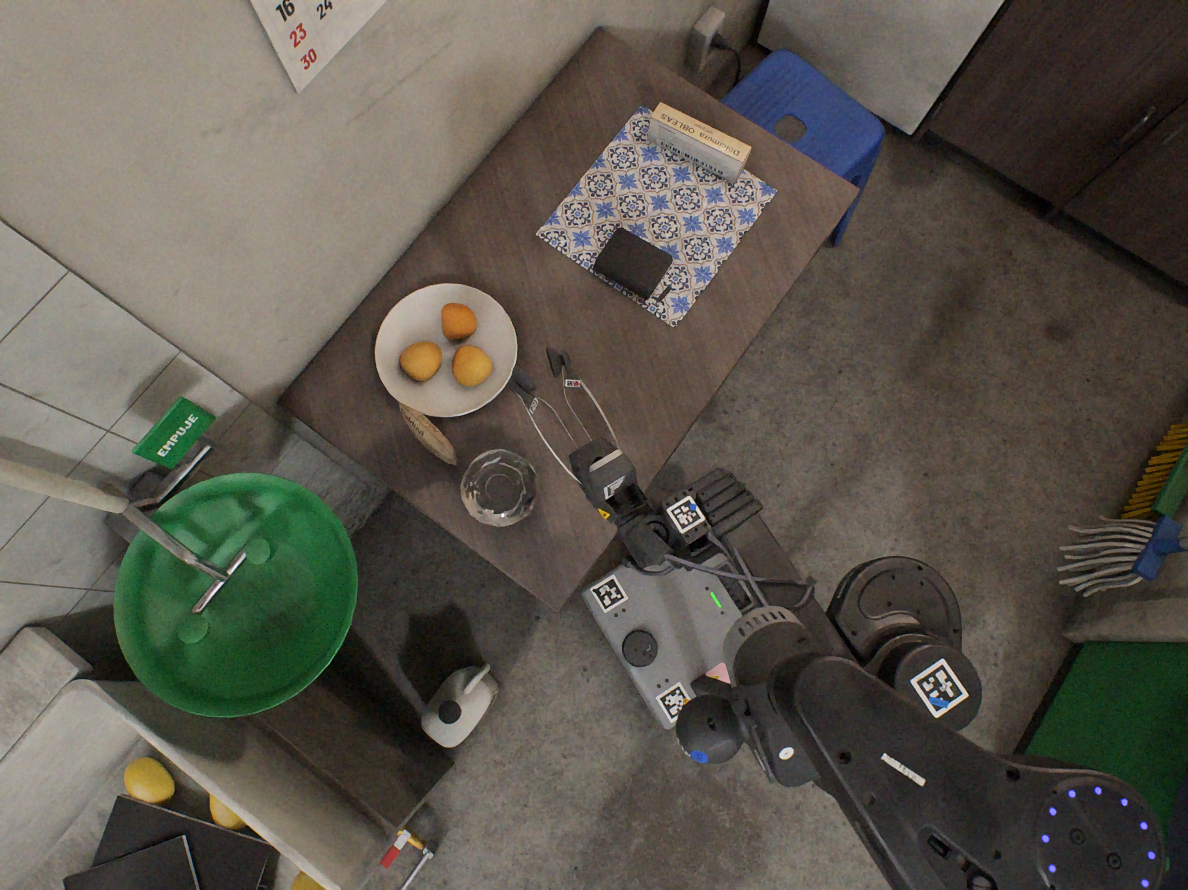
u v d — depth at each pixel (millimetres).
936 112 1956
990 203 2071
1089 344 1982
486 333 1164
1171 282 2021
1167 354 1979
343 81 848
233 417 1055
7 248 618
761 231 1216
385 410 1139
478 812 1702
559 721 1749
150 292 793
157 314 821
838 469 1895
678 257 1201
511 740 1738
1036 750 1660
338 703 1523
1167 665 1470
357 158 954
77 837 1121
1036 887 399
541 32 1153
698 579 1669
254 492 949
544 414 1141
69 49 573
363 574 1817
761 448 1904
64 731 956
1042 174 1921
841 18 1907
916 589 819
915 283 2013
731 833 1701
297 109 814
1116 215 1888
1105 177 1822
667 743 1742
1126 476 1903
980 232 2050
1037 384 1954
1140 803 409
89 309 727
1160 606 1554
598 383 1154
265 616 970
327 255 1027
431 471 1119
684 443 1903
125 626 887
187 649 924
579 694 1763
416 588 1812
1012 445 1916
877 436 1916
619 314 1180
